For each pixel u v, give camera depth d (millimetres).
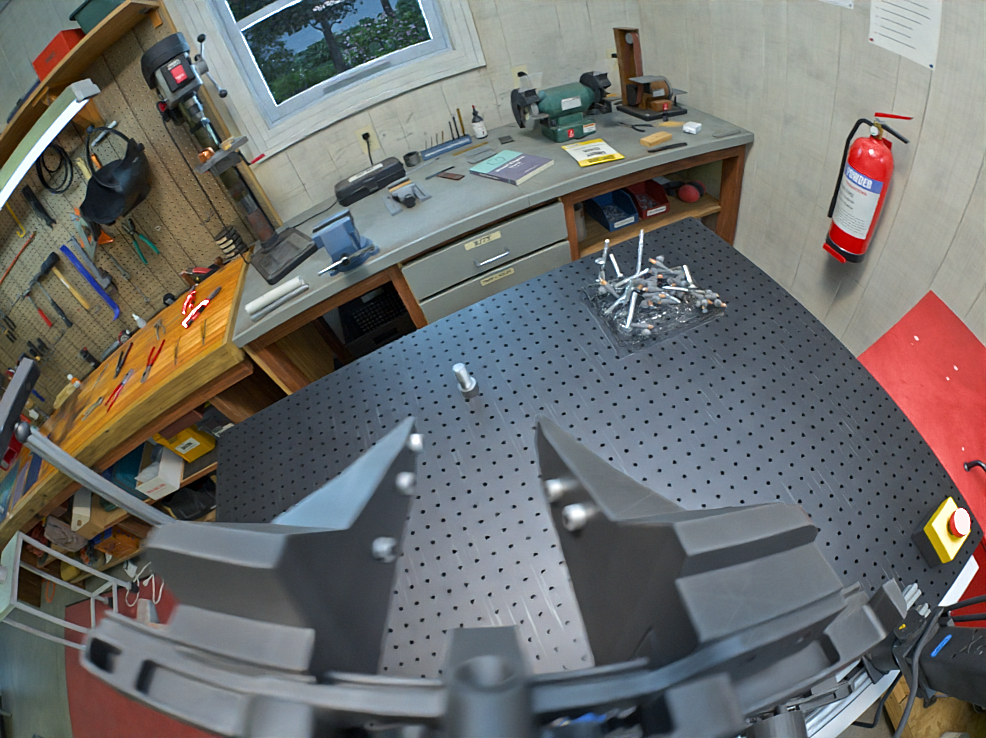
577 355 669
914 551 324
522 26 1186
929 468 375
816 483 440
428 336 778
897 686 538
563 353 678
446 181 1246
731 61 1000
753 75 956
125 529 1365
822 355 548
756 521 50
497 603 466
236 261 1321
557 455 102
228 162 955
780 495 449
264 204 1339
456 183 1217
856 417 470
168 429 1104
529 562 490
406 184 1213
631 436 561
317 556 57
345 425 695
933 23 253
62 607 1501
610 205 1588
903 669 180
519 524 524
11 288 843
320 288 1031
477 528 534
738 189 1331
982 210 420
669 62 1288
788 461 472
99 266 1104
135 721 1000
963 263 548
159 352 1100
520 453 588
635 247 802
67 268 1006
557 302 753
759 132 1103
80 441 974
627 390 607
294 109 1189
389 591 92
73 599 1538
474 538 526
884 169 619
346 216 920
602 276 682
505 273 1248
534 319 740
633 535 64
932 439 431
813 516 416
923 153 530
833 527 397
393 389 718
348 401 728
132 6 442
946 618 166
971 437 392
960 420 419
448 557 517
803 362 552
